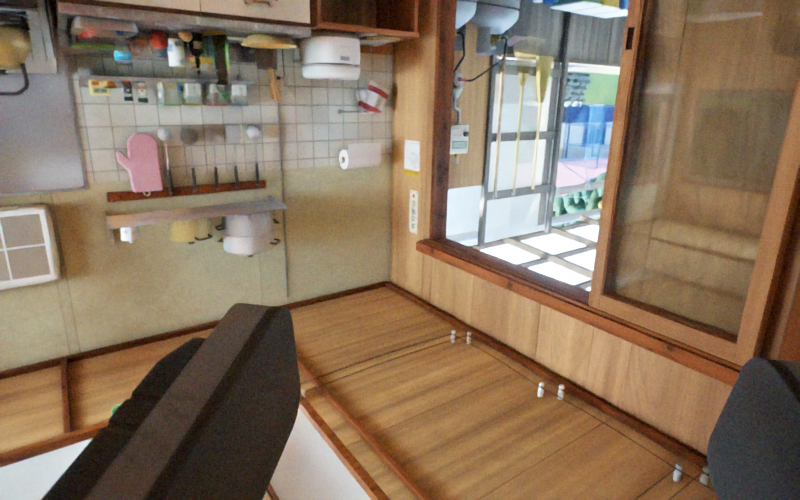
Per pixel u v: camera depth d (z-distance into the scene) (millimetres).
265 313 64
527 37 3592
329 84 2765
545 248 4411
